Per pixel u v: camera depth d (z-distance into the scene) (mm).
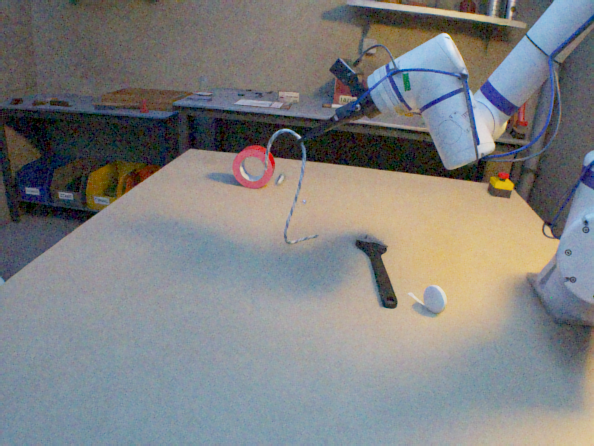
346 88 2313
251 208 1222
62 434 498
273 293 843
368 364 676
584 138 1814
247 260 953
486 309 839
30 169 2521
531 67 733
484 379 654
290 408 583
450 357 701
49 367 601
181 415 554
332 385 629
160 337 695
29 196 2454
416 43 2187
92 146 2702
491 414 586
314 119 1862
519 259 1054
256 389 611
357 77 821
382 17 2160
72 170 2593
